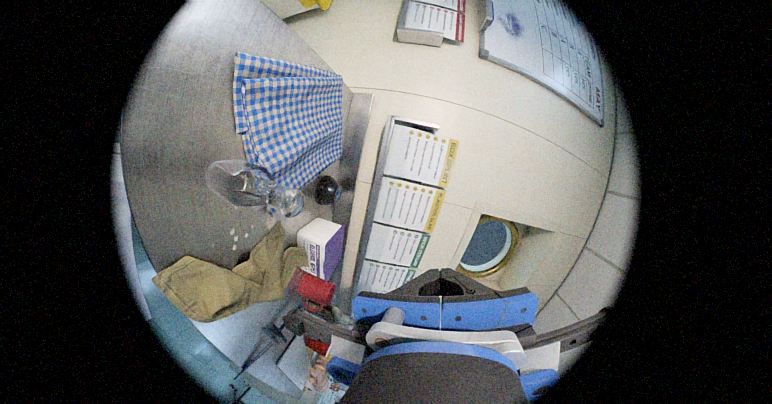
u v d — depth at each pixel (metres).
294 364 0.339
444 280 0.092
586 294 0.219
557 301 0.356
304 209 0.352
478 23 0.292
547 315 0.370
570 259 0.356
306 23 0.419
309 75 0.226
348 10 0.377
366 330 0.053
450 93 0.389
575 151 0.295
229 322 0.139
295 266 0.341
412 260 0.496
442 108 0.405
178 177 0.083
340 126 0.376
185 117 0.076
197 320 0.085
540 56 0.251
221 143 0.127
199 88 0.078
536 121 0.330
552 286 0.398
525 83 0.311
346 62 0.433
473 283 0.075
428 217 0.455
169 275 0.066
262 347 0.208
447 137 0.396
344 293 0.641
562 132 0.303
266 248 0.237
